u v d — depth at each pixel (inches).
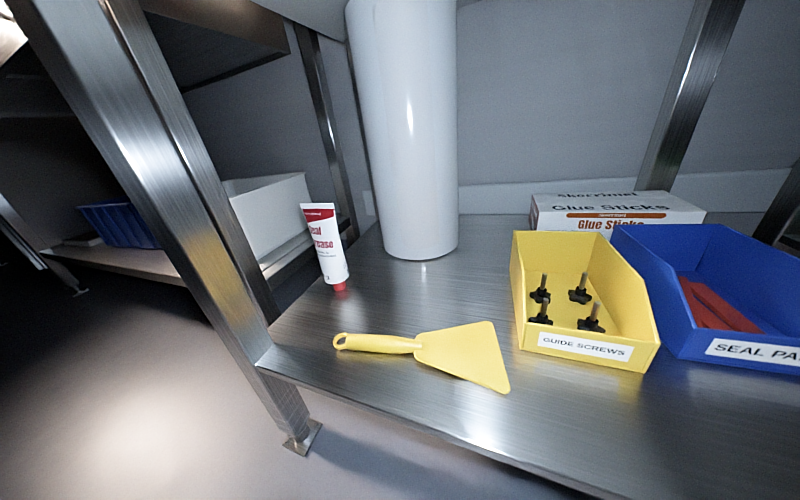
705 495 6.33
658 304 10.44
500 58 21.16
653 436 7.55
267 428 18.07
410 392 9.94
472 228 23.14
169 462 17.02
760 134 17.71
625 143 20.69
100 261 30.75
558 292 13.56
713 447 7.12
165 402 21.37
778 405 7.76
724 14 13.76
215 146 39.45
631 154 20.87
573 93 20.45
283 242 26.55
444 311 13.80
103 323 34.32
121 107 7.57
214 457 16.87
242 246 17.77
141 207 8.85
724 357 8.90
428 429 8.77
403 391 10.02
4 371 28.35
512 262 14.73
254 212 22.71
